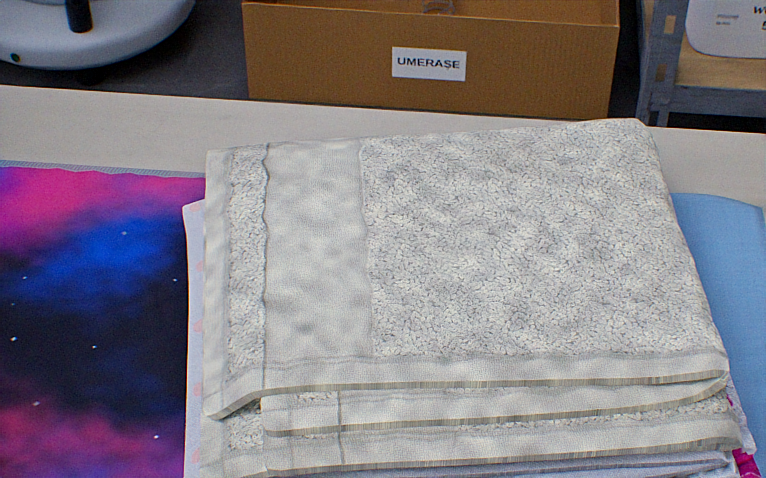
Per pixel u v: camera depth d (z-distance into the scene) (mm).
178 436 518
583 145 589
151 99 663
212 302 532
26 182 616
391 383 491
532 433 487
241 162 580
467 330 510
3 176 618
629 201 565
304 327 507
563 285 529
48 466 506
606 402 493
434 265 533
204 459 489
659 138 657
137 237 594
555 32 1882
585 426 490
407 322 511
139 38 1959
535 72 1930
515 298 523
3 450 510
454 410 488
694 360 500
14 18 1941
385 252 537
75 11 1902
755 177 639
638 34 1994
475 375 495
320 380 490
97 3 1967
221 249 548
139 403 528
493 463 487
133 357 545
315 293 520
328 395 490
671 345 508
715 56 1899
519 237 547
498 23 1877
